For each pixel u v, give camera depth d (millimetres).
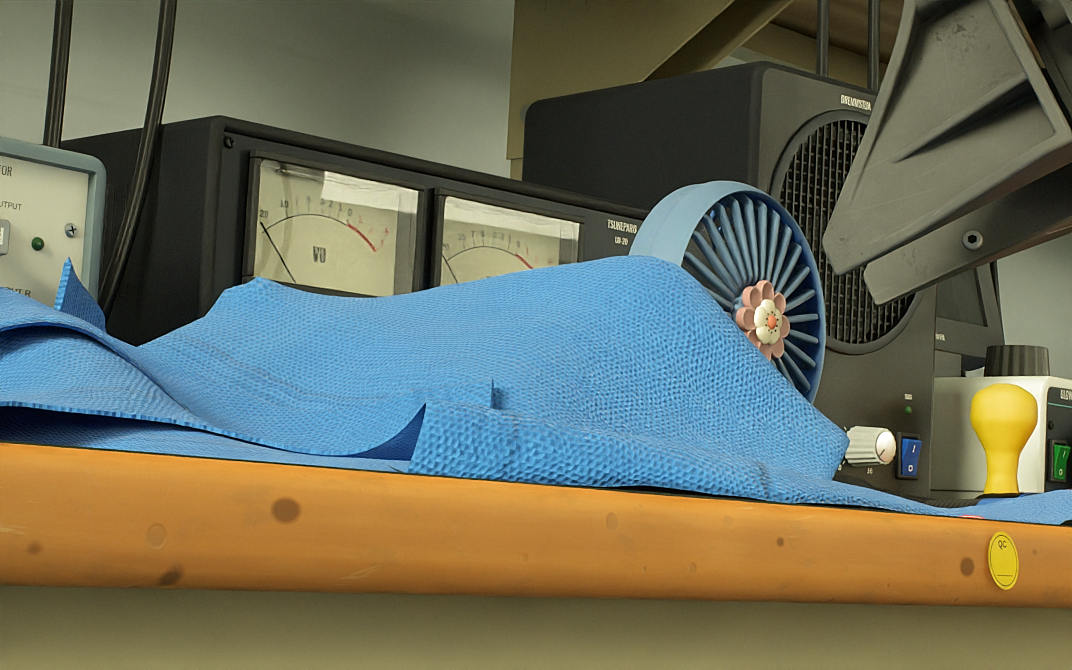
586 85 1294
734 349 633
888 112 625
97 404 502
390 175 788
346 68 1347
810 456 623
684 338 628
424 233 799
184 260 731
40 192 639
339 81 1342
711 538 337
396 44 1379
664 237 654
